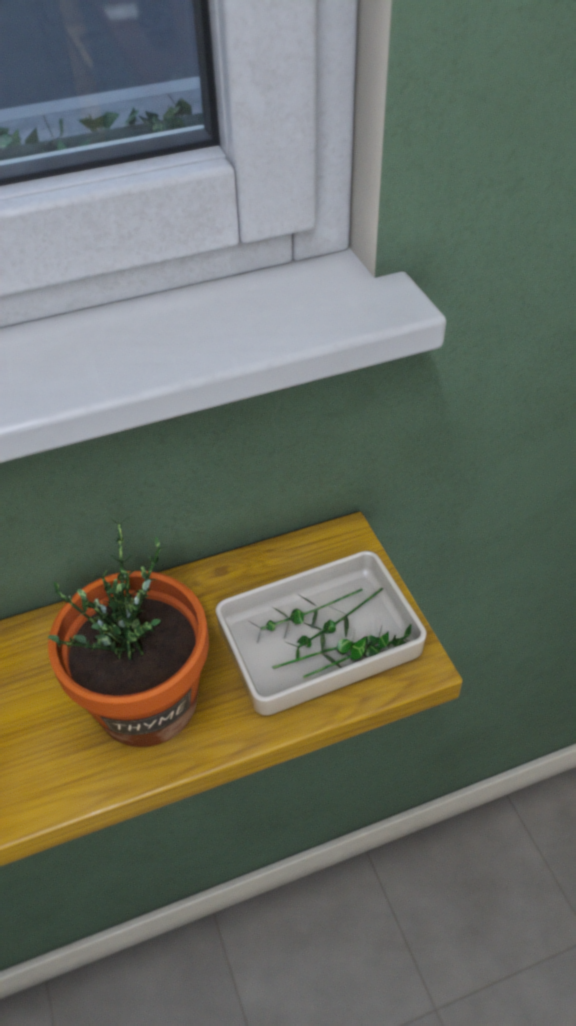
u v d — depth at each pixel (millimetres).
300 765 1233
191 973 1431
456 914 1485
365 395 748
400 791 1451
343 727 697
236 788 1209
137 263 604
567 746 1602
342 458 796
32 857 1129
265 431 734
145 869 1291
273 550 823
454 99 579
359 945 1455
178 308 639
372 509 867
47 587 772
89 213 566
